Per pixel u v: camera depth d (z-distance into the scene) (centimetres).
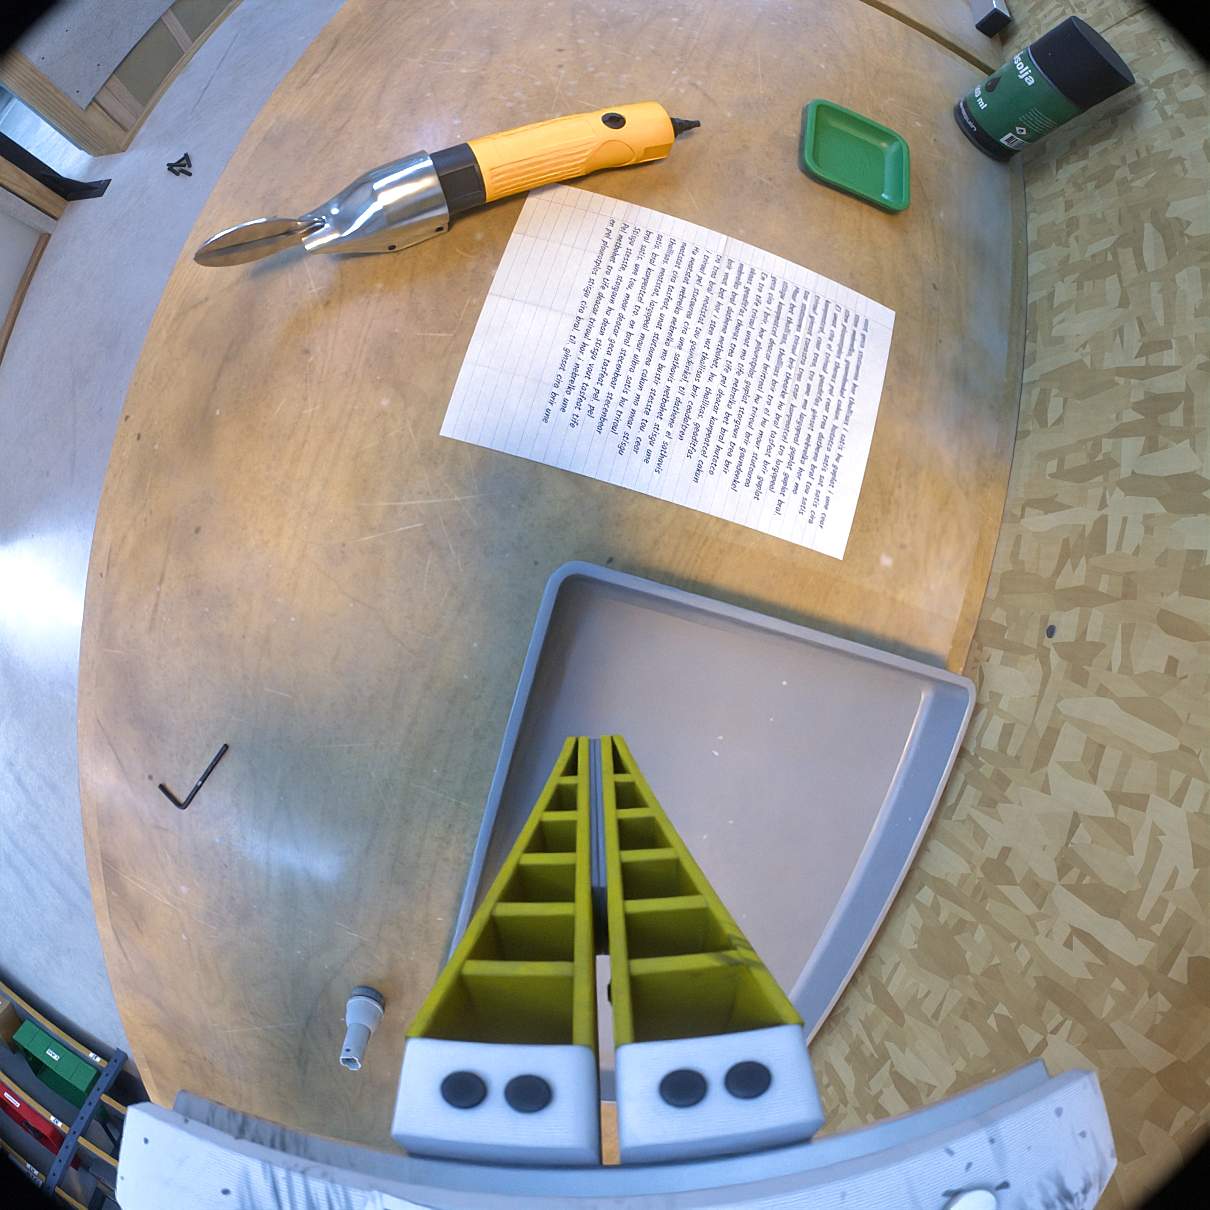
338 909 34.1
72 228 94.7
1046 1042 18.2
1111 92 16.9
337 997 34.9
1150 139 17.0
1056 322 31.6
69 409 103.1
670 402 32.9
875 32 30.8
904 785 36.4
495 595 33.1
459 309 31.1
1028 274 34.6
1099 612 25.9
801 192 32.2
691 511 33.8
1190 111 11.0
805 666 35.2
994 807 30.3
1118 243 23.9
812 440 34.0
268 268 29.3
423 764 33.7
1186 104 11.0
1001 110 27.1
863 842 37.2
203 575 31.0
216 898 33.1
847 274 33.2
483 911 6.9
